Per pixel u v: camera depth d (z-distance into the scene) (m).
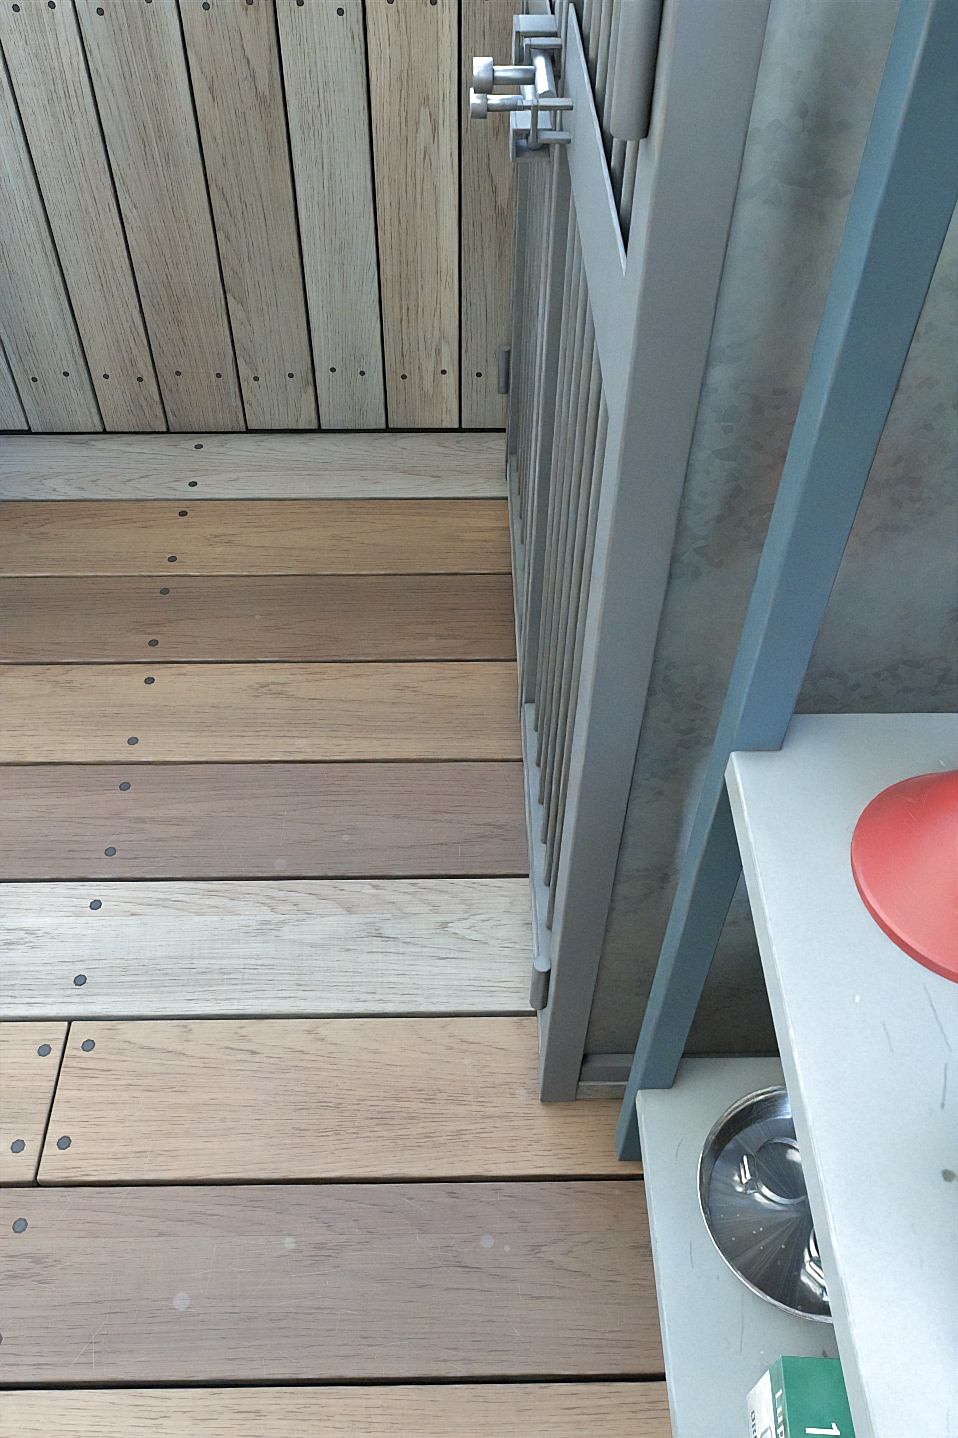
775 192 0.414
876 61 0.382
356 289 1.423
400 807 1.174
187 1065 0.994
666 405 0.464
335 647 1.319
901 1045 0.453
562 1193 0.925
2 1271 0.885
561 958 0.793
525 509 1.305
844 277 0.382
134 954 1.062
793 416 0.485
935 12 0.313
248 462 1.541
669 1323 0.735
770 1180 0.782
